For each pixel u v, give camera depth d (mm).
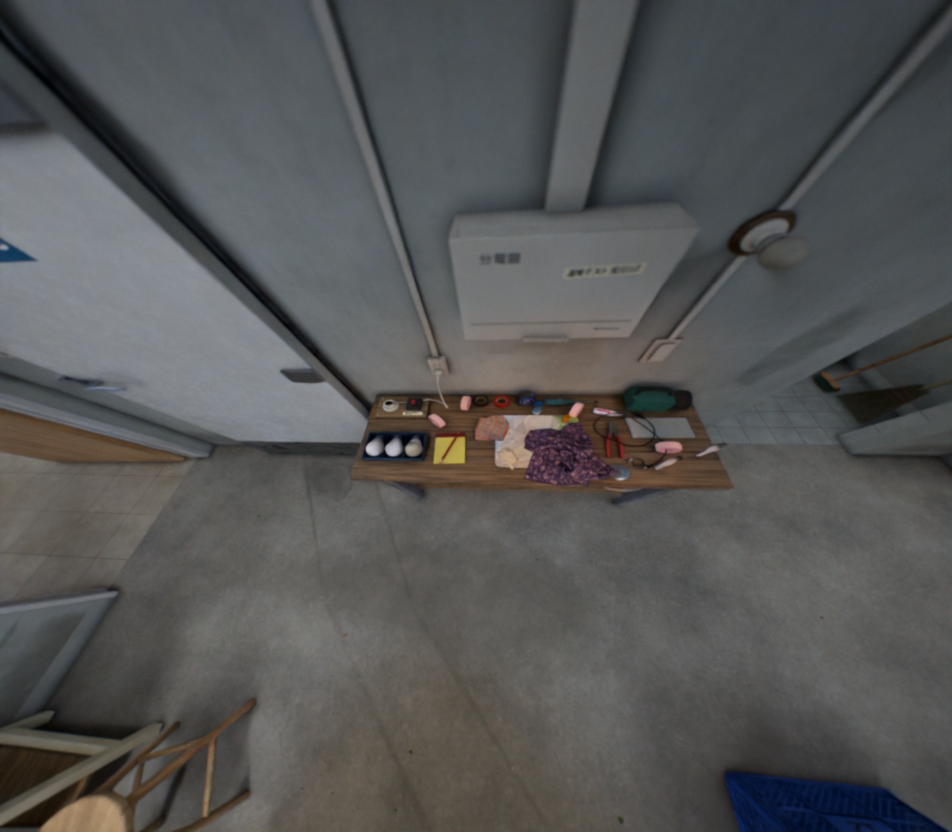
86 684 1317
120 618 1463
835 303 676
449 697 1206
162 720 1228
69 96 392
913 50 330
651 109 388
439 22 329
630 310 585
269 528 1679
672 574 1406
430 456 1022
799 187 456
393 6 320
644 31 329
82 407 1394
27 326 777
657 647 1252
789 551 1427
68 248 549
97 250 551
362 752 1132
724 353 866
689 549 1463
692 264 598
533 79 367
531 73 362
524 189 482
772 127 399
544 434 1014
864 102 374
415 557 1532
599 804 1018
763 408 1917
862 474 1620
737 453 1745
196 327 753
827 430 1792
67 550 1688
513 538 1553
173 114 412
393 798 1059
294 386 1039
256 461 1955
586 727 1129
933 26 315
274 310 757
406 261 608
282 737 1172
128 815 817
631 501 1470
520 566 1472
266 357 871
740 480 1649
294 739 1166
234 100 396
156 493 1866
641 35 332
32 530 1776
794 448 1738
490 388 1127
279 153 450
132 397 1189
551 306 584
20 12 334
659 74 359
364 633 1355
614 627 1303
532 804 1028
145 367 956
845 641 1221
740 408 1199
